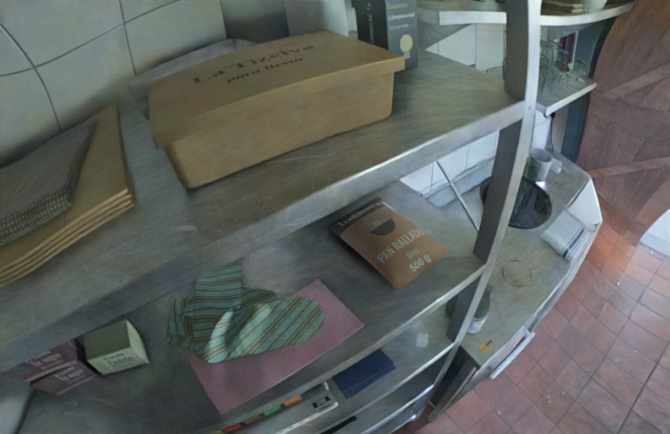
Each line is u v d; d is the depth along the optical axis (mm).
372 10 423
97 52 486
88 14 428
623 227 2027
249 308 595
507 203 526
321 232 739
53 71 444
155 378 508
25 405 444
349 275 649
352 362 537
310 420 742
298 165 325
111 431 408
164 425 435
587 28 1695
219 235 267
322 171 314
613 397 1271
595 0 908
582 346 1533
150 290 253
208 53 578
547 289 995
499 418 1383
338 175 307
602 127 1933
